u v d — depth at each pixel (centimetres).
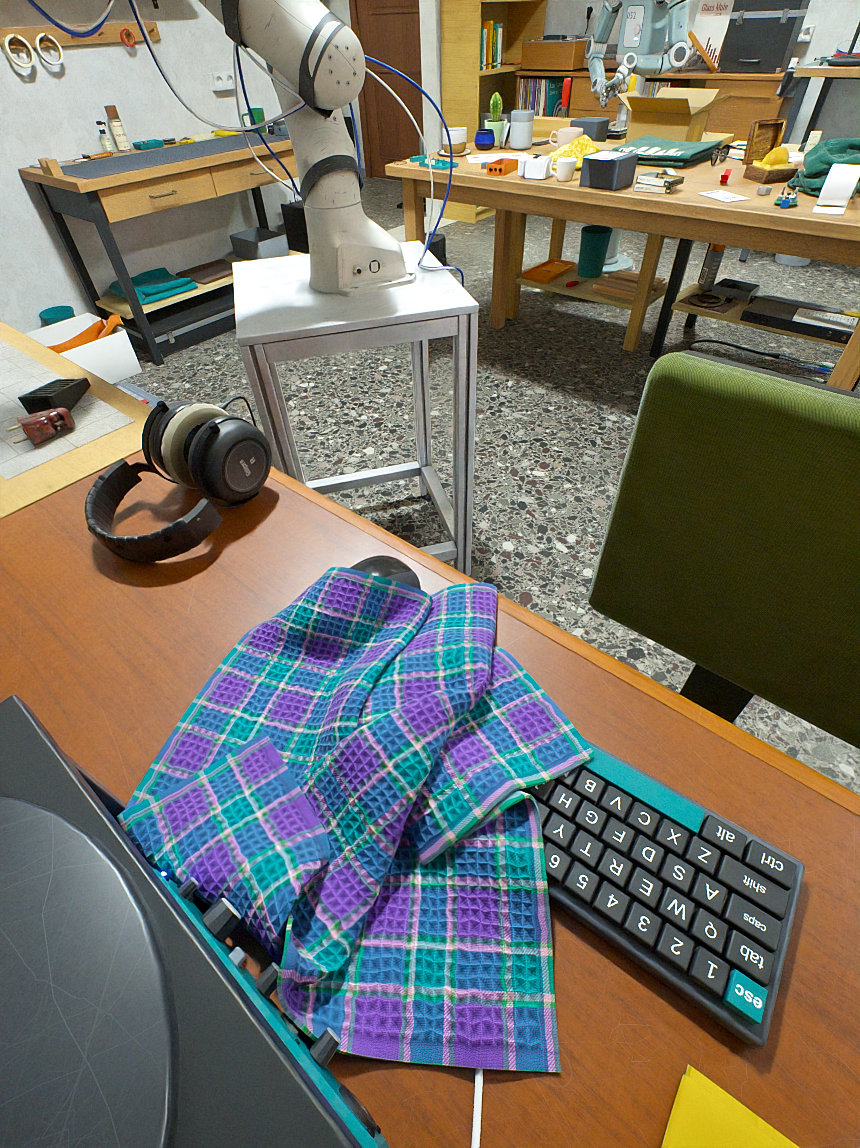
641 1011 31.1
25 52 218.6
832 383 148.4
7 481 70.0
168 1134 17.4
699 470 52.1
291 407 230.8
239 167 250.2
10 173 231.0
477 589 52.1
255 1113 18.1
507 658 45.4
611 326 277.7
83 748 43.6
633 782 37.8
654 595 64.9
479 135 203.6
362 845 35.4
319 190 96.8
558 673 47.0
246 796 39.0
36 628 52.6
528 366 249.8
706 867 34.0
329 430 216.9
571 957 33.0
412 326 101.2
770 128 156.7
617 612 70.7
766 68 304.9
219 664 48.9
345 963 32.9
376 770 36.4
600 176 155.0
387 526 175.0
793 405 44.0
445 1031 30.4
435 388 238.2
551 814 37.3
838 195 132.2
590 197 156.8
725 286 245.5
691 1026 30.6
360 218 102.3
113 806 37.7
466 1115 28.4
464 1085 29.2
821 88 312.6
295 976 29.8
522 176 172.8
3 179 230.2
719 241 147.8
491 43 364.0
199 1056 19.1
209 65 268.7
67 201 227.6
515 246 263.6
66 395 81.0
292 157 267.1
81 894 22.0
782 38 294.6
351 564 57.3
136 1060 18.4
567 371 245.1
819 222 128.2
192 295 274.0
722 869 33.9
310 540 60.1
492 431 212.3
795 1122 27.8
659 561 61.6
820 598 51.6
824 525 47.5
